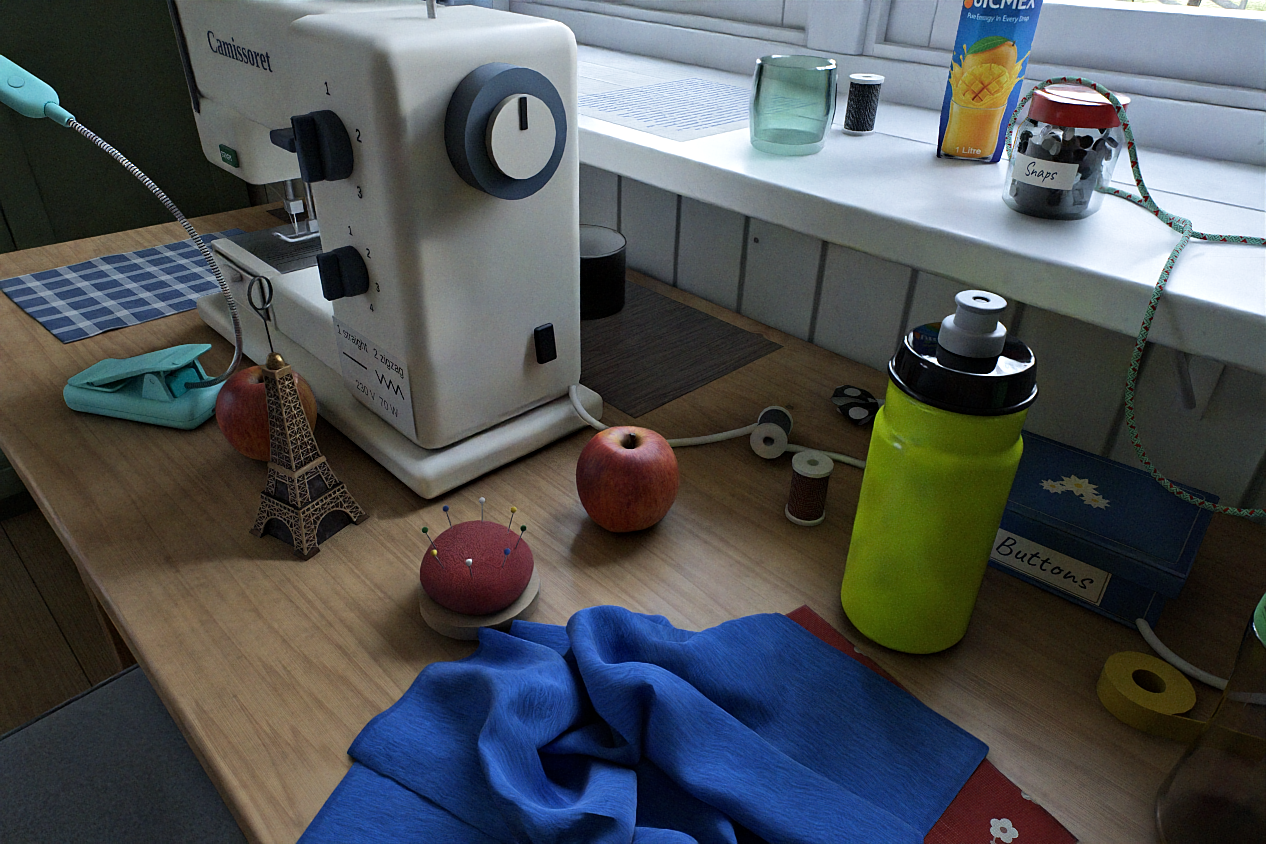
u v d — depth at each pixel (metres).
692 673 0.445
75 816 0.690
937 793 0.419
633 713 0.408
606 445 0.556
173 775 0.721
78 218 1.589
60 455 0.647
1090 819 0.412
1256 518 0.632
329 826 0.397
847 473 0.650
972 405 0.406
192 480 0.624
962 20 0.620
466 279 0.556
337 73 0.493
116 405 0.678
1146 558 0.493
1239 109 0.660
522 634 0.489
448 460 0.601
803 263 0.841
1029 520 0.526
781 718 0.453
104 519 0.584
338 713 0.452
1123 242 0.509
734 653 0.465
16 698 1.384
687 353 0.813
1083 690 0.478
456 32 0.497
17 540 1.705
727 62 0.970
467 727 0.435
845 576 0.508
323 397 0.674
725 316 0.888
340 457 0.653
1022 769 0.434
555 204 0.584
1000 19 0.602
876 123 0.764
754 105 0.818
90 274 0.936
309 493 0.554
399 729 0.437
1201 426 0.636
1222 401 0.620
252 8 0.602
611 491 0.545
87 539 0.567
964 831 0.404
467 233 0.543
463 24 0.515
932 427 0.418
